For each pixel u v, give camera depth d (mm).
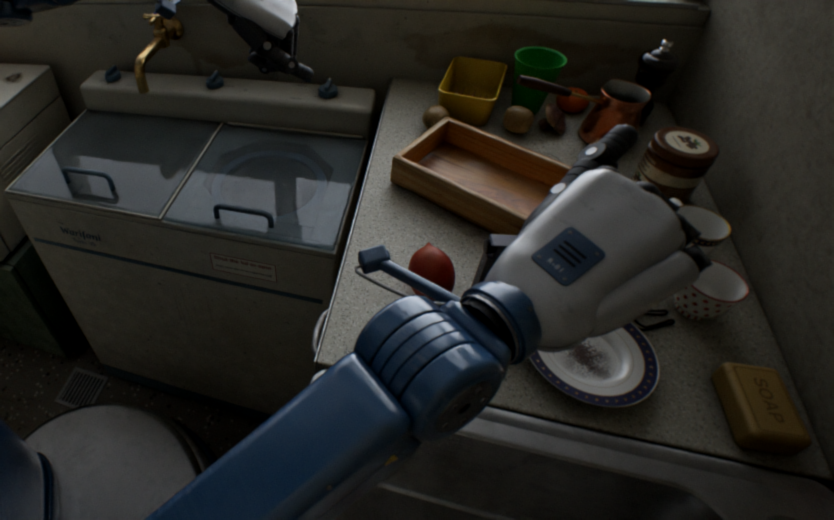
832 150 478
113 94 1165
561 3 826
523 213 687
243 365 1173
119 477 1059
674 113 830
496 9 872
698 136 648
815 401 448
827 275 461
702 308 519
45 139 1328
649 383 482
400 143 855
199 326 1115
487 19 882
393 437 315
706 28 758
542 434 482
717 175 679
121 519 994
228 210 851
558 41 862
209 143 1053
